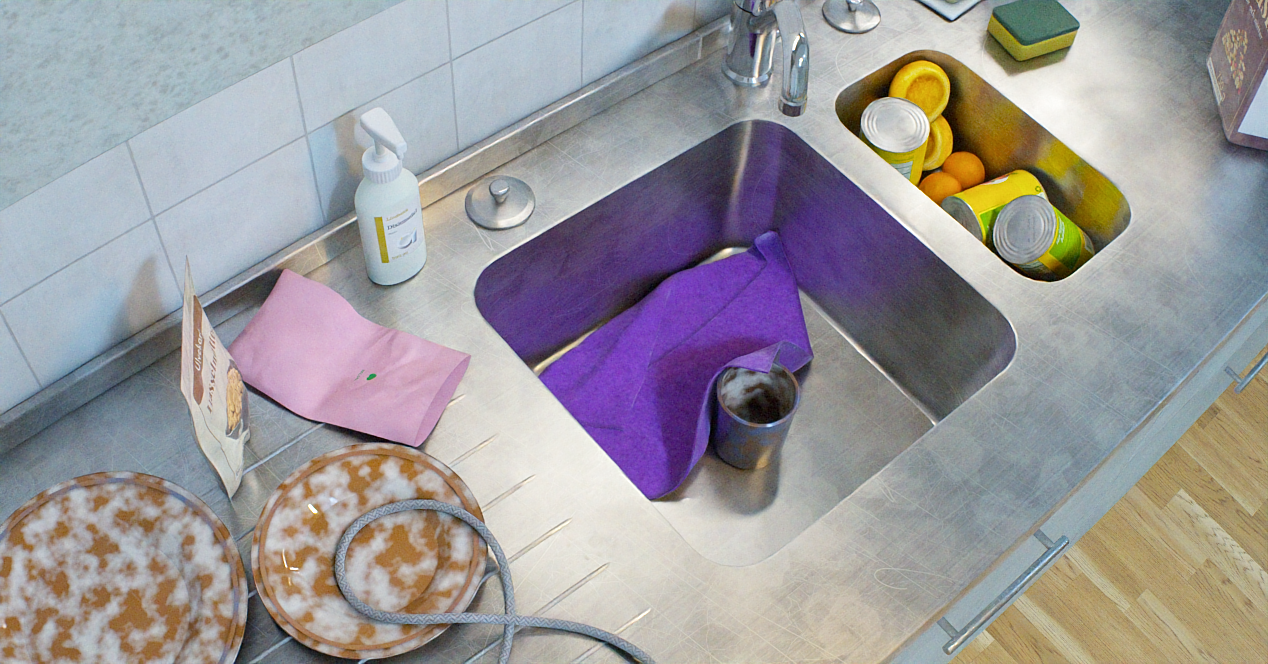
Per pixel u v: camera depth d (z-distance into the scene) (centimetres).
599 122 127.9
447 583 96.4
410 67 107.8
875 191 123.9
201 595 94.6
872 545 101.3
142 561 97.1
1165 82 136.8
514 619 94.9
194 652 91.6
